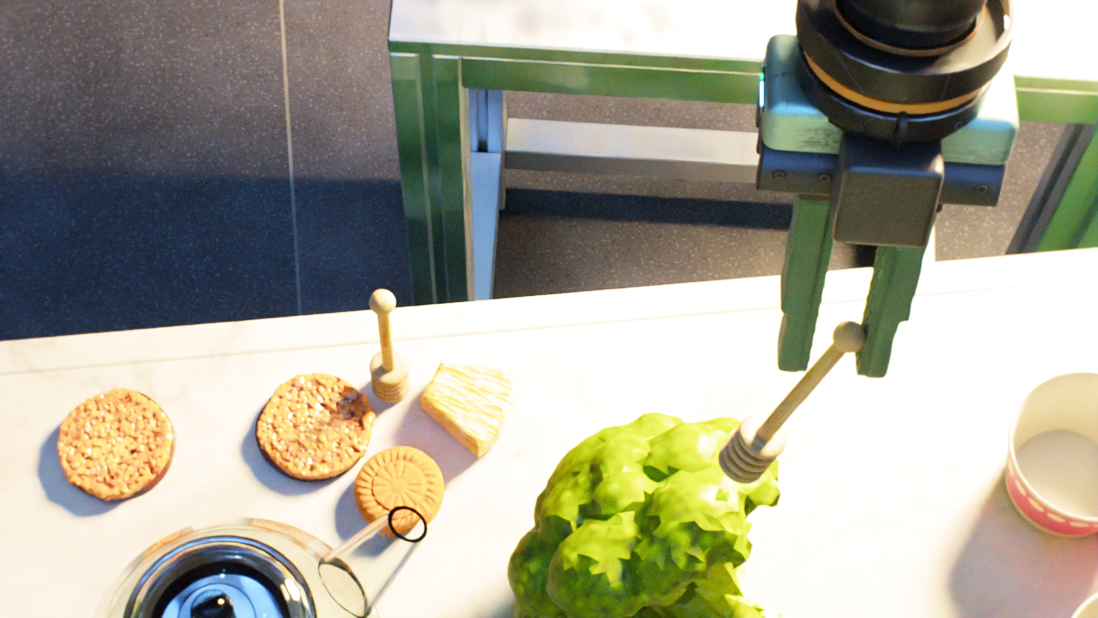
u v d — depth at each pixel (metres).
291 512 1.093
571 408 1.118
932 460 1.108
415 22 1.199
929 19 0.665
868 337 0.801
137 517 1.091
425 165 1.329
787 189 0.730
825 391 1.123
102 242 2.133
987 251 2.137
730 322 1.139
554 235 2.141
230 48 2.227
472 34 1.196
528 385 1.123
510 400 1.098
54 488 1.097
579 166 2.040
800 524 1.093
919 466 1.106
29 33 2.232
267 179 2.164
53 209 2.148
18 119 2.190
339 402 1.108
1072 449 1.106
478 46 1.196
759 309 1.143
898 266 0.770
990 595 1.078
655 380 1.125
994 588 1.080
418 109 1.264
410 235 1.415
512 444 1.109
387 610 1.072
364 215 2.148
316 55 2.224
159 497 1.096
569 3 1.205
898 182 0.694
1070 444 1.108
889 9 0.665
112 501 1.095
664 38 1.196
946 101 0.684
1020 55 1.193
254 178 2.164
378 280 2.119
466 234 1.411
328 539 1.087
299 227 2.142
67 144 2.179
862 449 1.110
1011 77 0.718
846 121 0.694
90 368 1.125
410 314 1.139
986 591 1.079
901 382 1.125
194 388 1.121
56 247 2.131
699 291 1.146
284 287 2.115
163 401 1.118
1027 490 1.049
